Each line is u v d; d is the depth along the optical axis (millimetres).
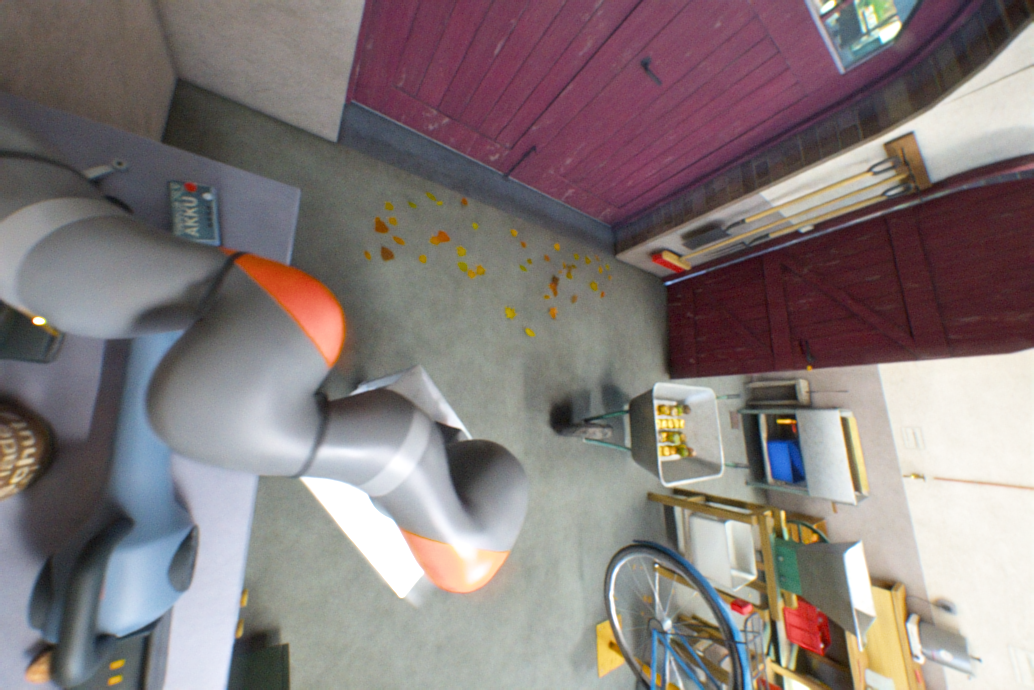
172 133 1404
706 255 2751
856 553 2005
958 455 2890
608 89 1774
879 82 1683
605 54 1602
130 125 1142
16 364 530
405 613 1602
